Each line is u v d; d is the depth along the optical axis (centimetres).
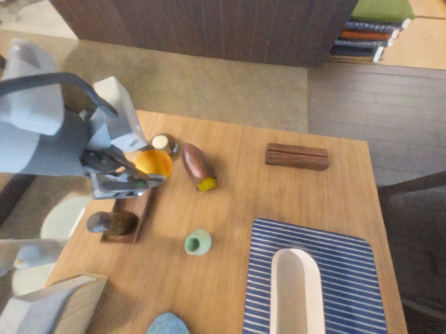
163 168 27.8
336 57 169.8
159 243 37.5
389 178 118.4
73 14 161.4
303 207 40.3
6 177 108.2
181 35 158.0
